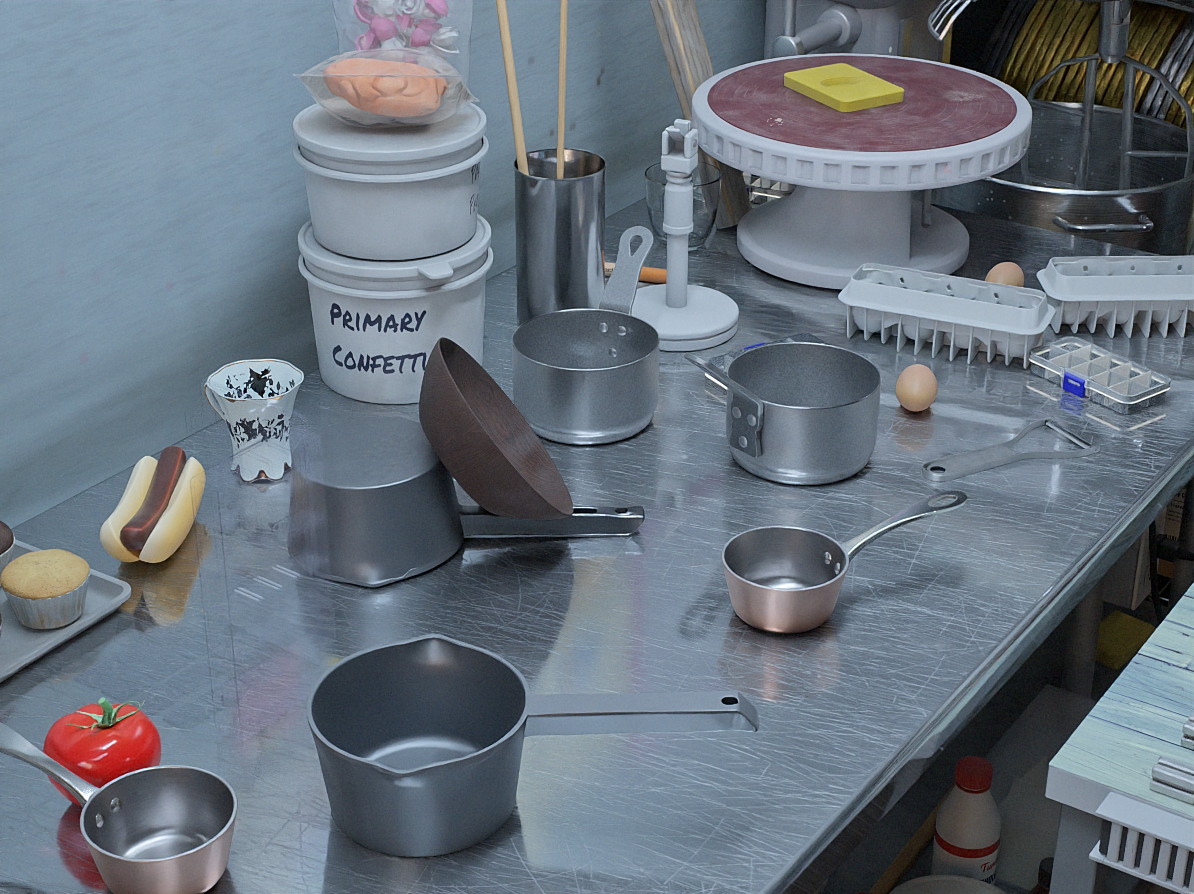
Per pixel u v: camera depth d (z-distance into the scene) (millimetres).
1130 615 2930
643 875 1294
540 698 1328
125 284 1855
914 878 2250
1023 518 1704
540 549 1658
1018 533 1682
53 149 1742
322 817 1346
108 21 1755
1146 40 2780
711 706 1307
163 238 1880
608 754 1408
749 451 1744
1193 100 2748
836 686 1483
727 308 2036
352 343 1870
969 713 1499
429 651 1394
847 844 1361
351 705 1377
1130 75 2439
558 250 1950
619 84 2451
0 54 1668
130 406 1903
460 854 1312
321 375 1940
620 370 1784
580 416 1797
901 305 1980
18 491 1814
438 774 1268
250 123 1936
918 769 1439
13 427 1789
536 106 2319
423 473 1599
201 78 1866
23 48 1686
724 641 1536
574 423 1801
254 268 1995
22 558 1554
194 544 1665
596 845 1320
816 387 1844
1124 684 1633
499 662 1369
